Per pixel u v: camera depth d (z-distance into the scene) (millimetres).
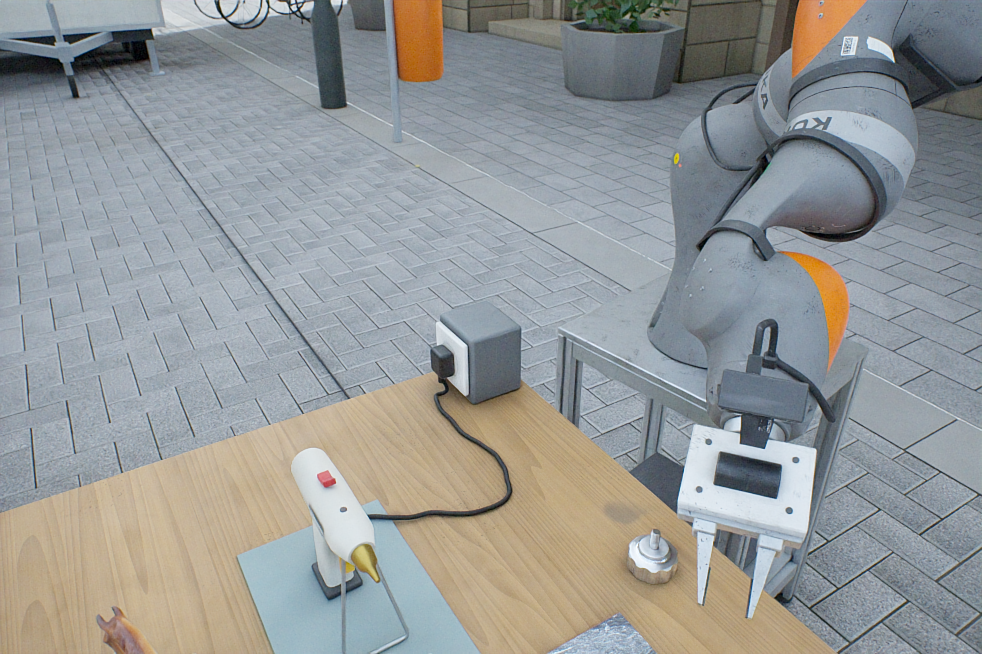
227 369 2596
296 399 2435
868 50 738
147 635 714
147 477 915
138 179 4473
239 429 2291
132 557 801
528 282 3196
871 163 708
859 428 2278
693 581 768
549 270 3312
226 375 2562
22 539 825
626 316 1481
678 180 1215
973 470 2105
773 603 743
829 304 694
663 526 837
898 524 1920
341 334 2807
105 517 854
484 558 797
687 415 1267
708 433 667
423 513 848
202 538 825
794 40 815
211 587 764
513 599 749
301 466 711
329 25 5755
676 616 730
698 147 1170
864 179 707
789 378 655
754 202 723
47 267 3356
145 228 3774
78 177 4521
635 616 730
